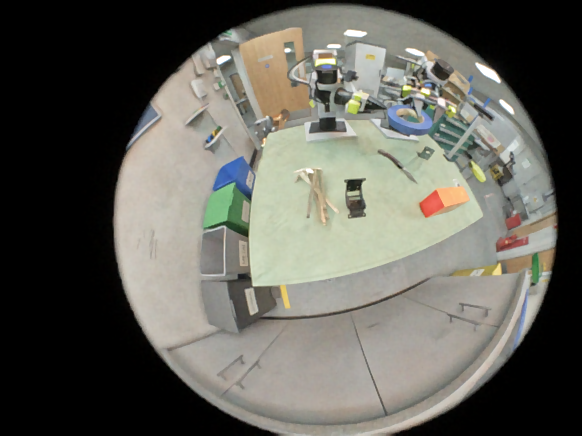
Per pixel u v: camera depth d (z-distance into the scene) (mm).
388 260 273
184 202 364
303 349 329
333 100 208
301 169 344
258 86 924
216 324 294
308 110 1775
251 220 312
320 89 177
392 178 365
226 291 383
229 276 679
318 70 117
